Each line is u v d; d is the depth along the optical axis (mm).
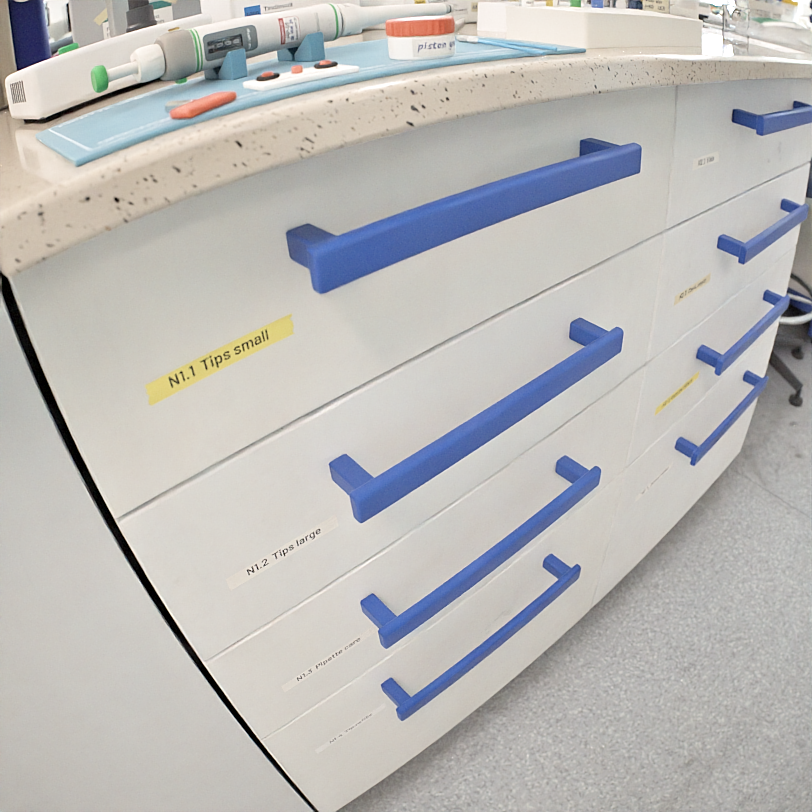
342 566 443
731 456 1114
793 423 1375
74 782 350
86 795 364
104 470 280
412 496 459
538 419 529
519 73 285
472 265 389
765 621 968
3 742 291
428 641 592
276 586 405
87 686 326
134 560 696
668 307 611
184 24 370
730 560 1088
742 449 1323
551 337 486
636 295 551
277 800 564
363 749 629
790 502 1182
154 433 292
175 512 322
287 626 433
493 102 284
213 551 353
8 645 274
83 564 292
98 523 290
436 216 296
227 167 215
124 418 277
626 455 707
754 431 1366
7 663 277
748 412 1063
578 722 875
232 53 284
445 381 424
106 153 198
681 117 475
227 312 291
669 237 548
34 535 264
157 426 292
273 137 222
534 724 881
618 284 520
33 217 173
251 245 283
